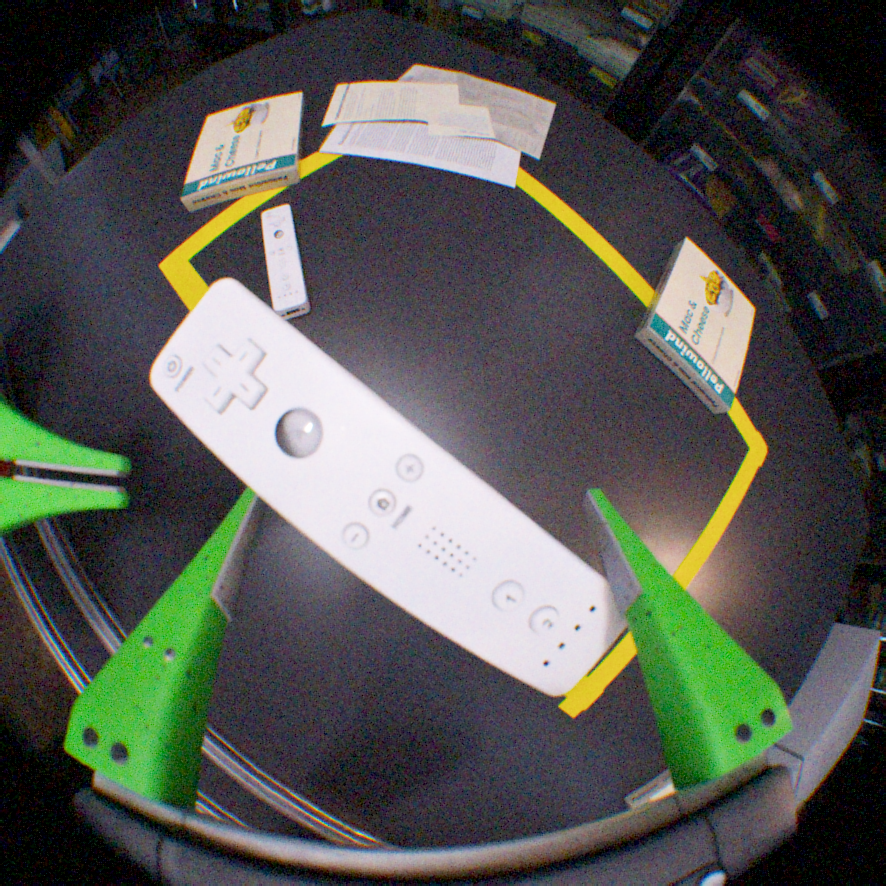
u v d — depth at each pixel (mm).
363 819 312
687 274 421
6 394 267
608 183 467
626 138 498
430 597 86
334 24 470
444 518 87
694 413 433
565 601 90
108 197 359
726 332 419
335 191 405
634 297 441
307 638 342
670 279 414
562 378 411
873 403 452
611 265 442
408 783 330
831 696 373
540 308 418
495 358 403
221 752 278
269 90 419
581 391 412
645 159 495
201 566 71
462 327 402
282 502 83
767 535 434
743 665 52
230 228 381
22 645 759
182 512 339
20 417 54
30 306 321
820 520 462
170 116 390
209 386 81
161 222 369
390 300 395
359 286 393
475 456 387
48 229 334
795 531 446
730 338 419
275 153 365
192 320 80
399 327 393
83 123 1074
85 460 64
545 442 399
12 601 787
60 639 271
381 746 334
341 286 390
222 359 79
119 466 68
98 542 315
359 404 85
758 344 474
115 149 368
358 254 398
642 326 416
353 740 331
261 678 328
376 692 344
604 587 91
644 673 67
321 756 323
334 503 84
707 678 52
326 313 385
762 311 488
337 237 397
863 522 498
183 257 369
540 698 364
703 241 484
